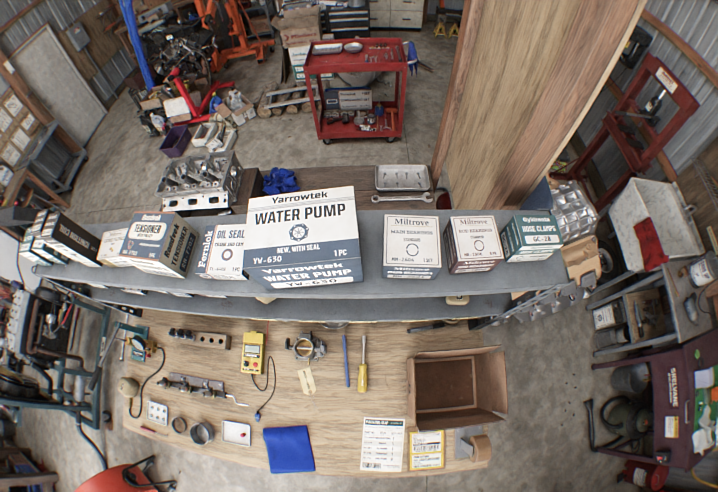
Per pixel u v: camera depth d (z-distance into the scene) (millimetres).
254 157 2543
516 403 1548
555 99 338
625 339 1538
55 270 511
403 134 2595
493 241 443
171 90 2513
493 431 1479
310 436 822
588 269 1219
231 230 503
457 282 479
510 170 524
